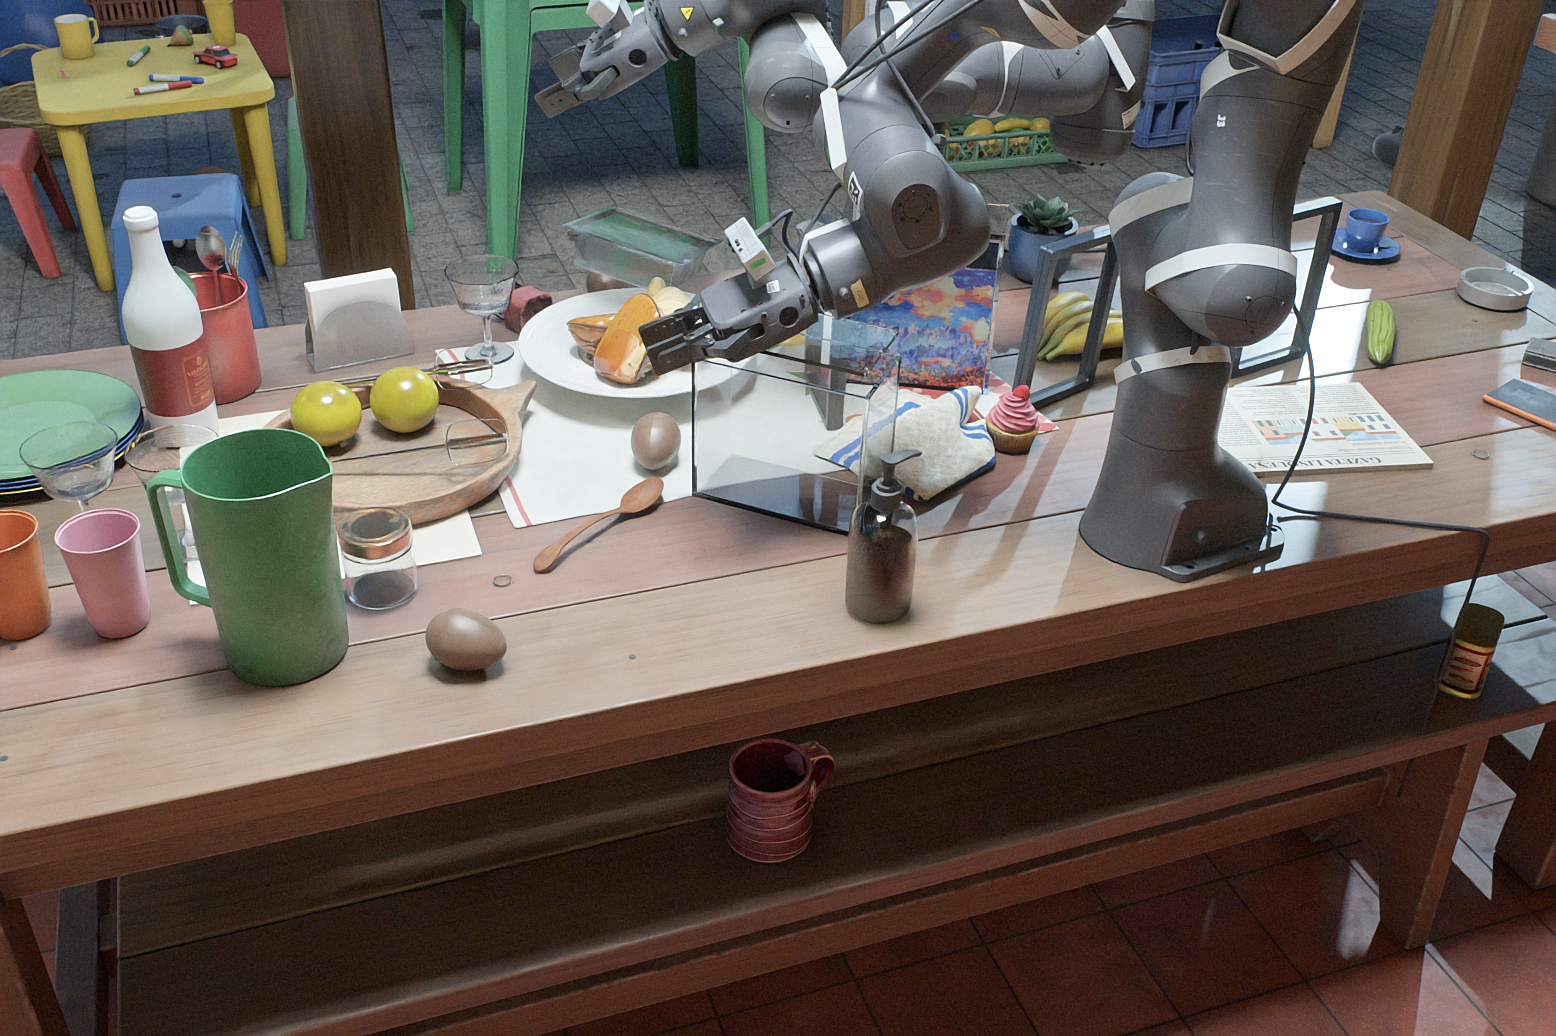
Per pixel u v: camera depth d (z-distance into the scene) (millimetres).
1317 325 2137
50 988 1510
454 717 1406
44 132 4533
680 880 1656
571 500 1713
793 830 1662
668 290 1942
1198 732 1880
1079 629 1583
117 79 3760
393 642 1495
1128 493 1607
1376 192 2567
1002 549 1656
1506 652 2029
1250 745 1862
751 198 4028
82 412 1802
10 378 1839
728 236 1520
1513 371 2037
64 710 1400
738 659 1487
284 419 1774
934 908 1948
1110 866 2032
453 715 1408
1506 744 2305
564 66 1824
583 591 1574
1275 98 1370
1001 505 1730
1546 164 4536
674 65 4471
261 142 3804
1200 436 1560
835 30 5922
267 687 1434
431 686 1442
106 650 1475
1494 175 4784
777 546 1651
